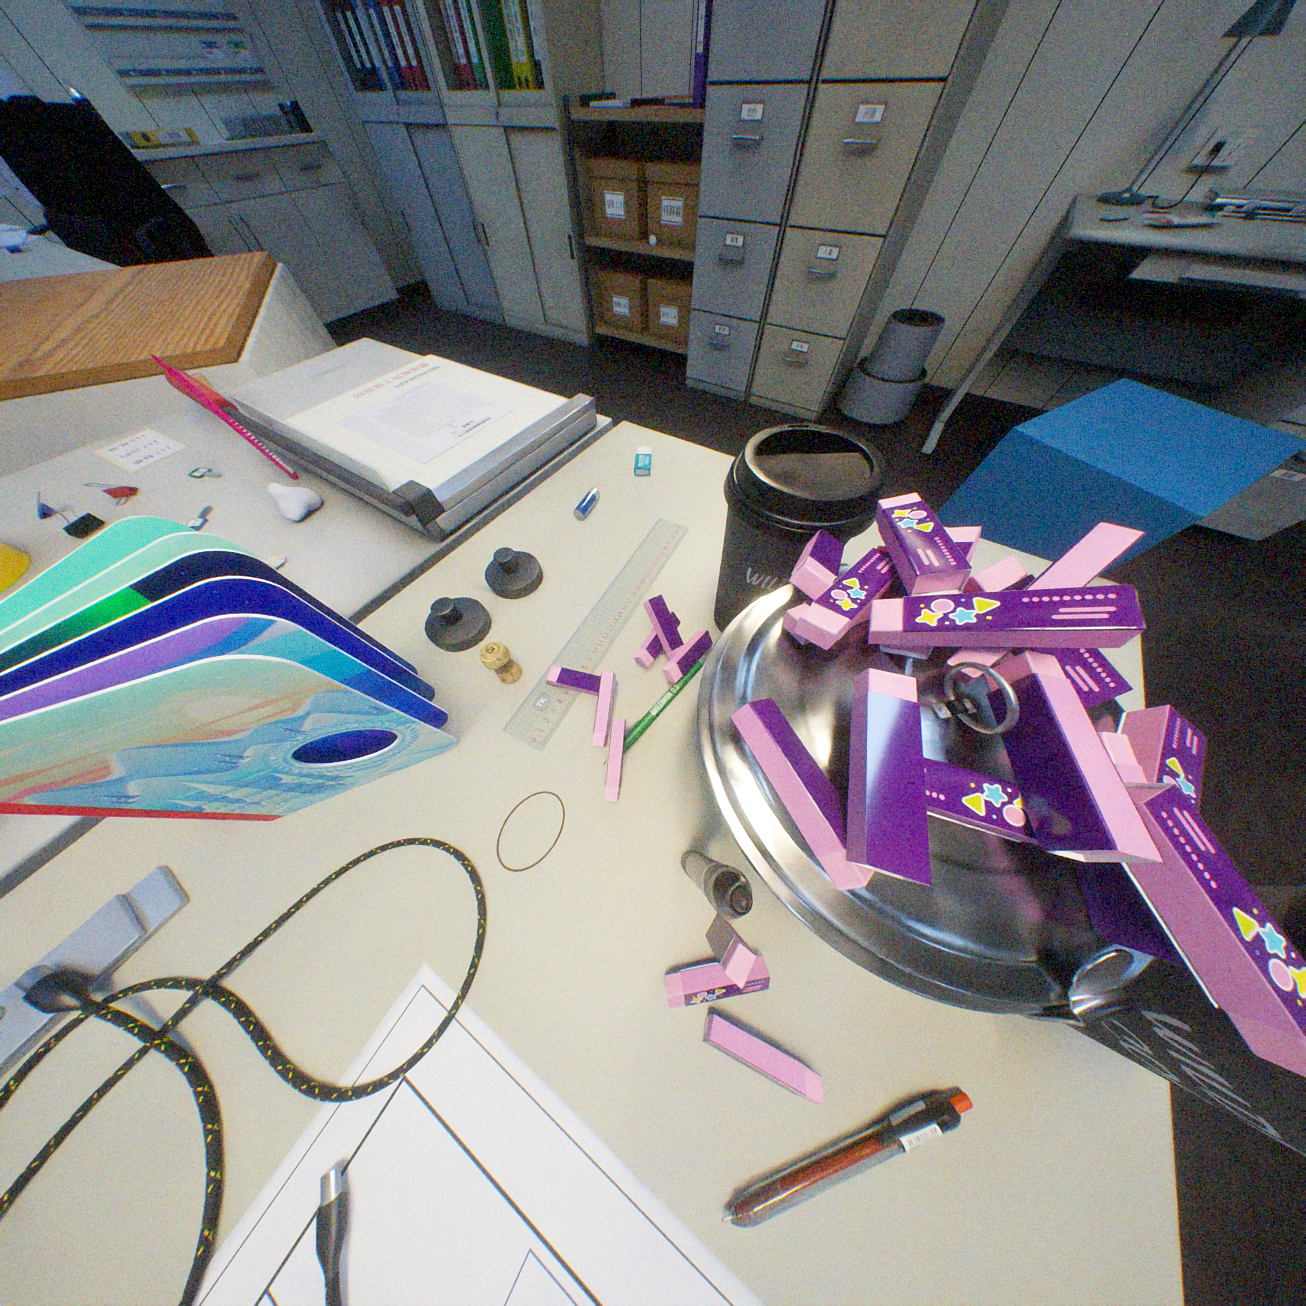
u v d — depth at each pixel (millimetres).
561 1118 171
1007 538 933
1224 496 690
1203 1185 607
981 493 938
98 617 141
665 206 1759
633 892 218
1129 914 91
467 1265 151
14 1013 188
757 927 208
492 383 537
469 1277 149
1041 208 1396
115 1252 154
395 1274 150
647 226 1928
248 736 163
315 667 173
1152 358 1442
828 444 206
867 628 143
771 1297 146
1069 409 868
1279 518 1279
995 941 97
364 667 189
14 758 124
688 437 1855
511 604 337
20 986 185
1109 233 1045
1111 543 101
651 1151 166
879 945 100
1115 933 93
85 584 143
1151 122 1180
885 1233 153
